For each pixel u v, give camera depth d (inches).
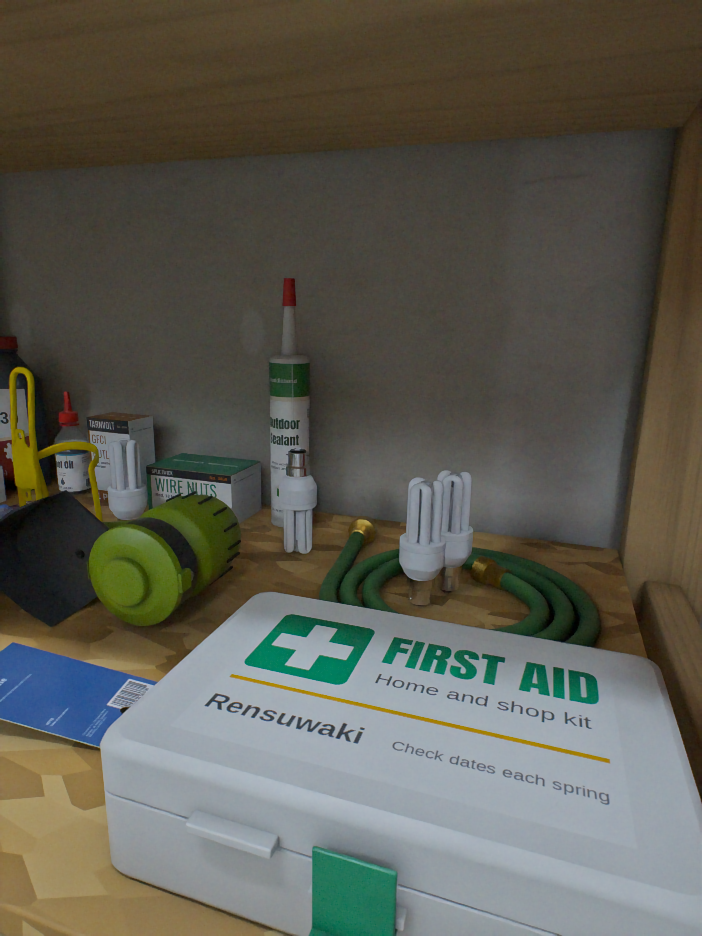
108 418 32.19
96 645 19.08
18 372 24.36
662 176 24.69
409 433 30.56
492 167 26.61
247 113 21.90
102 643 19.20
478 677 12.68
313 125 23.11
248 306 31.80
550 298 27.06
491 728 11.10
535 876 8.37
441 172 27.32
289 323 28.32
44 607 20.73
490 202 26.96
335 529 30.00
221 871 10.29
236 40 16.11
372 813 9.19
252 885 10.13
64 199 33.89
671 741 10.87
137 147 26.71
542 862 8.43
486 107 20.75
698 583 25.97
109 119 22.92
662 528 25.93
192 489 30.10
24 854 11.69
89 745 14.67
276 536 28.87
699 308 23.66
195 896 10.64
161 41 16.26
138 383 35.08
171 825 10.43
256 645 13.73
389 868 8.76
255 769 9.99
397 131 23.62
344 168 28.64
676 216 23.22
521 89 19.08
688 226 23.17
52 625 20.14
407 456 30.87
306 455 25.90
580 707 11.77
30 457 24.65
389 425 30.80
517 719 11.37
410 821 9.04
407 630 14.53
